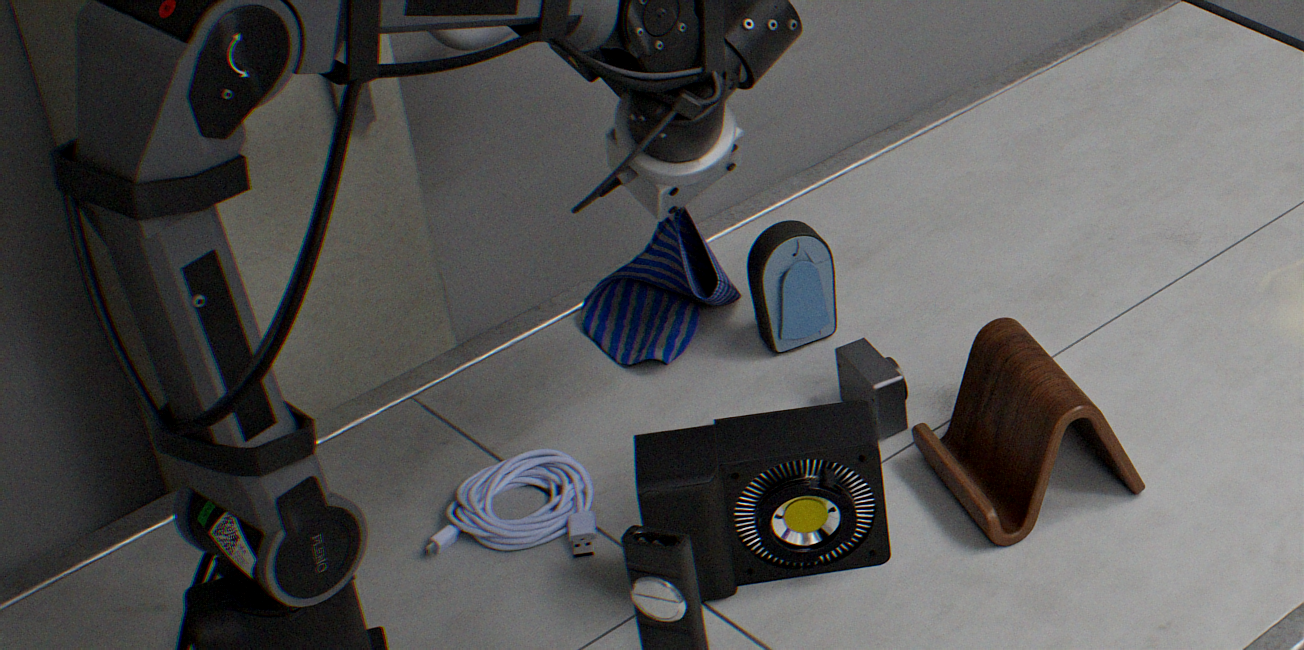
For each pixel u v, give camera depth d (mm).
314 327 1600
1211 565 1443
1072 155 1831
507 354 1611
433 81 1788
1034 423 1443
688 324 1619
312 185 1557
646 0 1331
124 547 1443
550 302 1658
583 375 1592
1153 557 1449
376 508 1477
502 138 1858
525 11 1272
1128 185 1796
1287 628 1396
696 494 1360
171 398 1208
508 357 1608
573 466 1494
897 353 1617
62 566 1425
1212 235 1741
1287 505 1491
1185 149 1840
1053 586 1426
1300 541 1463
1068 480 1508
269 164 1526
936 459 1483
